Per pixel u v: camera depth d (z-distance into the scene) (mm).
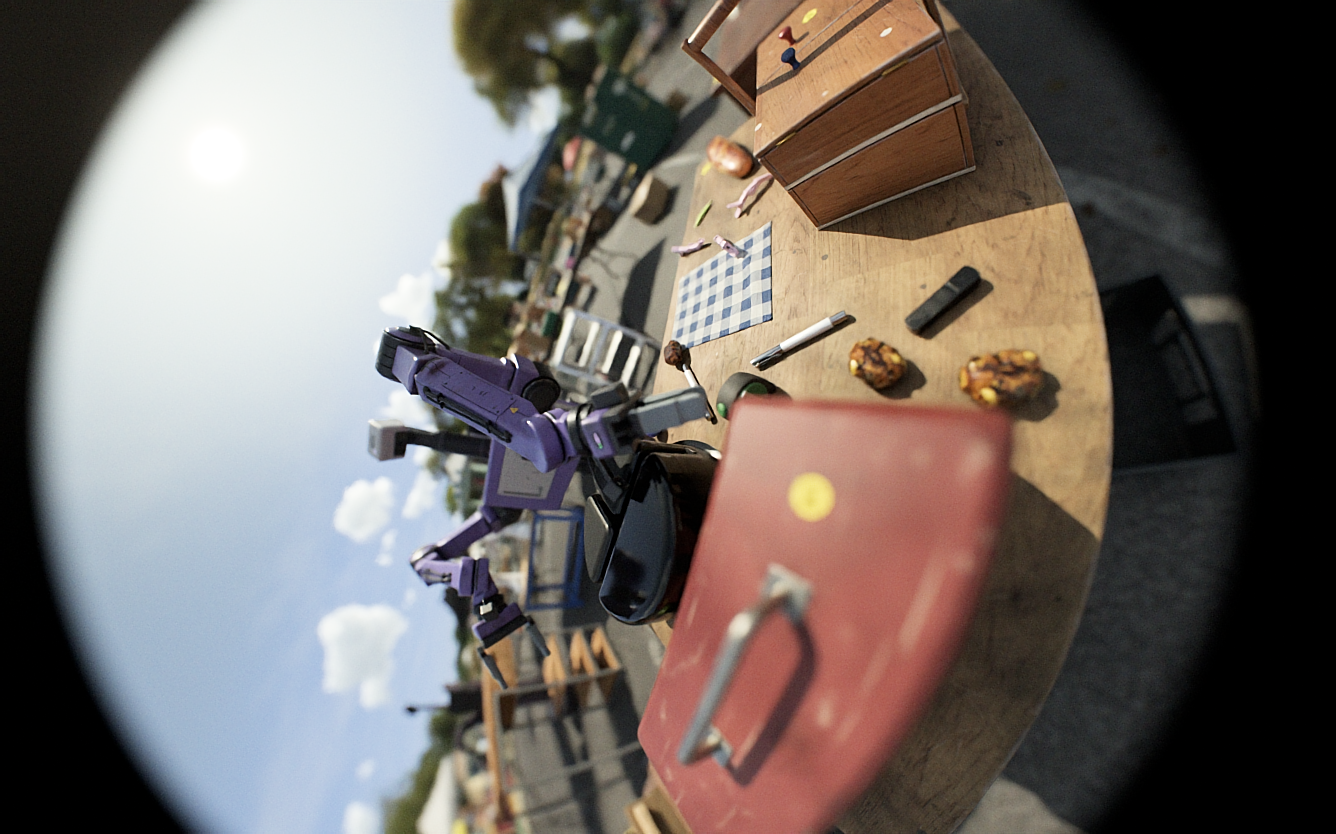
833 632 101
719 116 1995
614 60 25896
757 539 154
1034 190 92
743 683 130
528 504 762
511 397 352
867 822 94
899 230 202
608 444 282
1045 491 95
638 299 2705
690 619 183
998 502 62
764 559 147
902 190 189
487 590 427
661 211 2614
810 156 197
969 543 67
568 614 2736
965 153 122
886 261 216
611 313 3396
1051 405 98
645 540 294
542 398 585
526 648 4490
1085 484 74
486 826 1093
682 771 138
